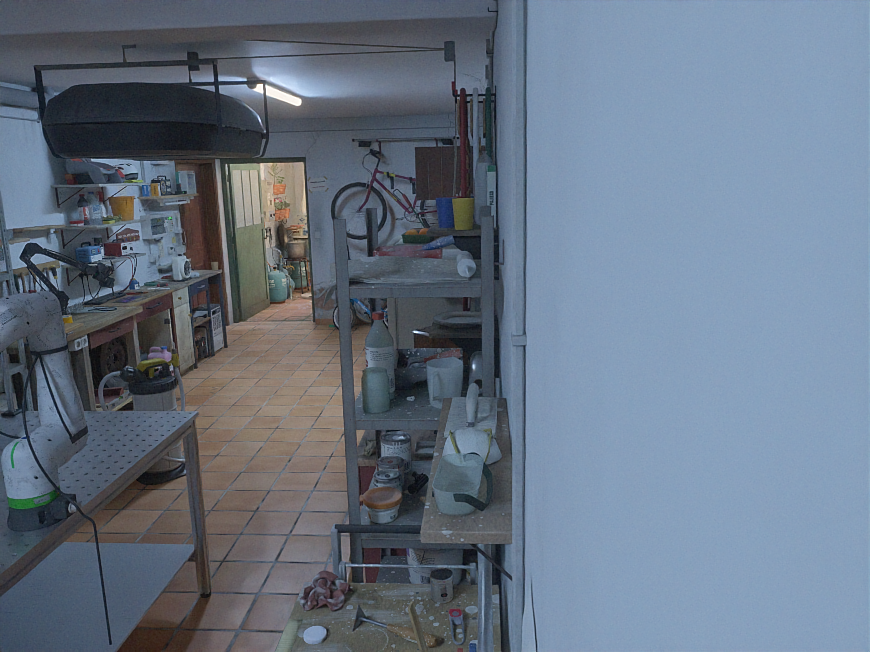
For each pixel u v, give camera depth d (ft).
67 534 6.857
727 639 0.510
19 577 6.157
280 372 22.002
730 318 0.498
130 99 9.483
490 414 4.996
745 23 0.465
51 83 16.127
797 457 0.393
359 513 6.216
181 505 13.200
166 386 14.121
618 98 0.897
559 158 1.585
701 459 0.567
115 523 12.568
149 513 12.916
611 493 0.971
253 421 17.649
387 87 18.299
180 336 21.424
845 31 0.337
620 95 0.884
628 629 0.863
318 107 23.095
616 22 0.906
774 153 0.420
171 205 23.967
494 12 7.066
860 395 0.327
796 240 0.392
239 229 29.476
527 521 2.896
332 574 5.832
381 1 7.110
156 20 7.293
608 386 0.987
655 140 0.708
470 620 5.399
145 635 9.461
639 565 0.799
